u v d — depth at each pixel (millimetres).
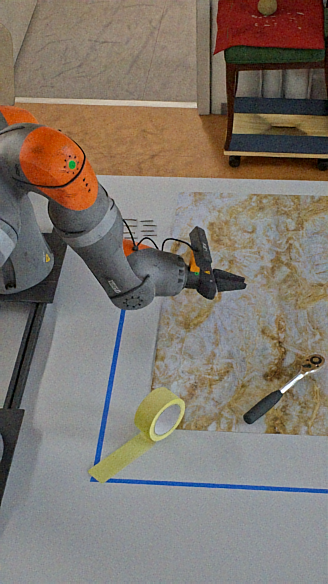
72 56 5636
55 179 2185
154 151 4930
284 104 4994
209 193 3157
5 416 2453
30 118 2628
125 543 2224
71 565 2186
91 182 2257
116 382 2579
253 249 2951
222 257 2928
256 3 4675
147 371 2604
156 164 4849
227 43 4427
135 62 5569
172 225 3046
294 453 2396
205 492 2319
